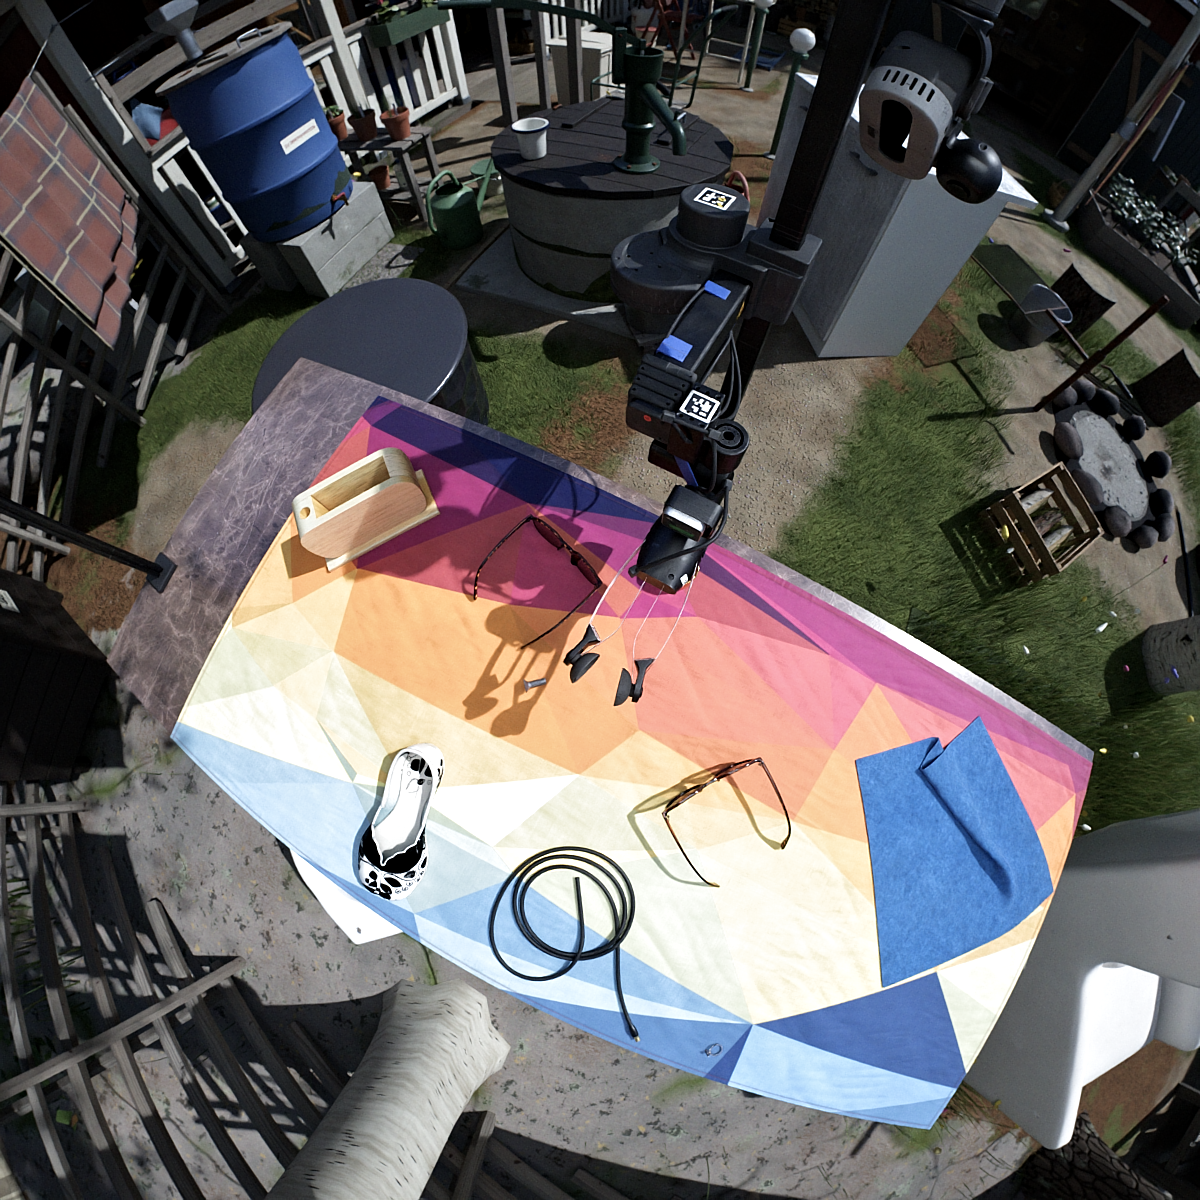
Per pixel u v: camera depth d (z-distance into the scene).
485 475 0.693
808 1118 1.015
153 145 1.022
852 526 1.483
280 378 1.182
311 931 1.177
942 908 0.534
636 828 0.575
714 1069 0.489
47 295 1.072
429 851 0.567
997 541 1.437
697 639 0.633
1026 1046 0.641
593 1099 1.057
